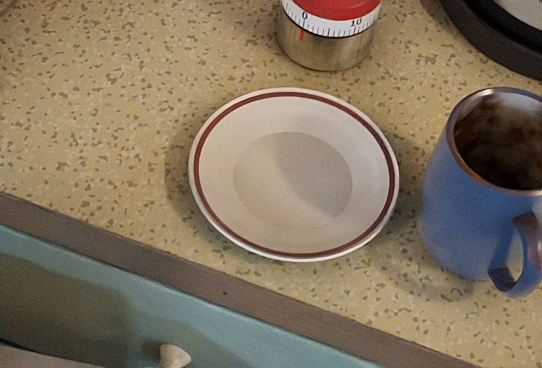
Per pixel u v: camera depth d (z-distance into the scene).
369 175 0.787
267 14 0.865
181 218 0.766
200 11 0.861
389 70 0.847
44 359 0.762
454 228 0.718
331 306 0.742
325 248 0.749
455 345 0.735
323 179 0.786
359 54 0.836
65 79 0.817
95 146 0.790
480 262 0.733
